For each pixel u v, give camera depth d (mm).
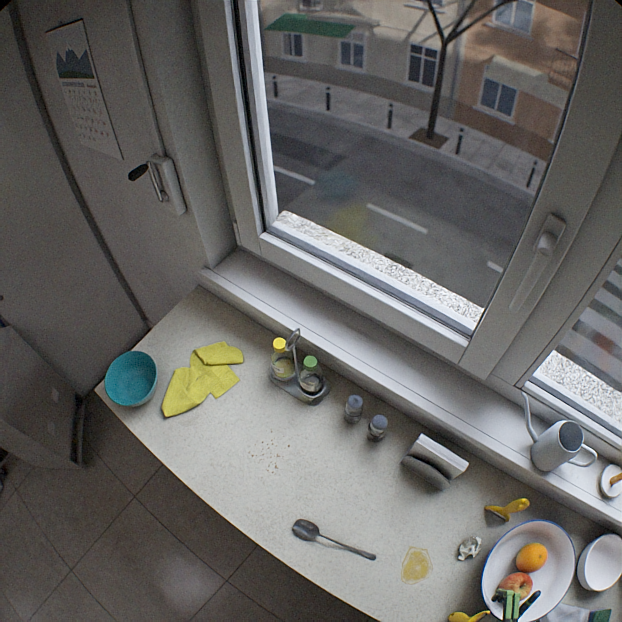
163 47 542
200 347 1034
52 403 1462
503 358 710
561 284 510
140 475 1669
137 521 1532
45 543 1395
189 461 853
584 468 669
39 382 1387
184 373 987
